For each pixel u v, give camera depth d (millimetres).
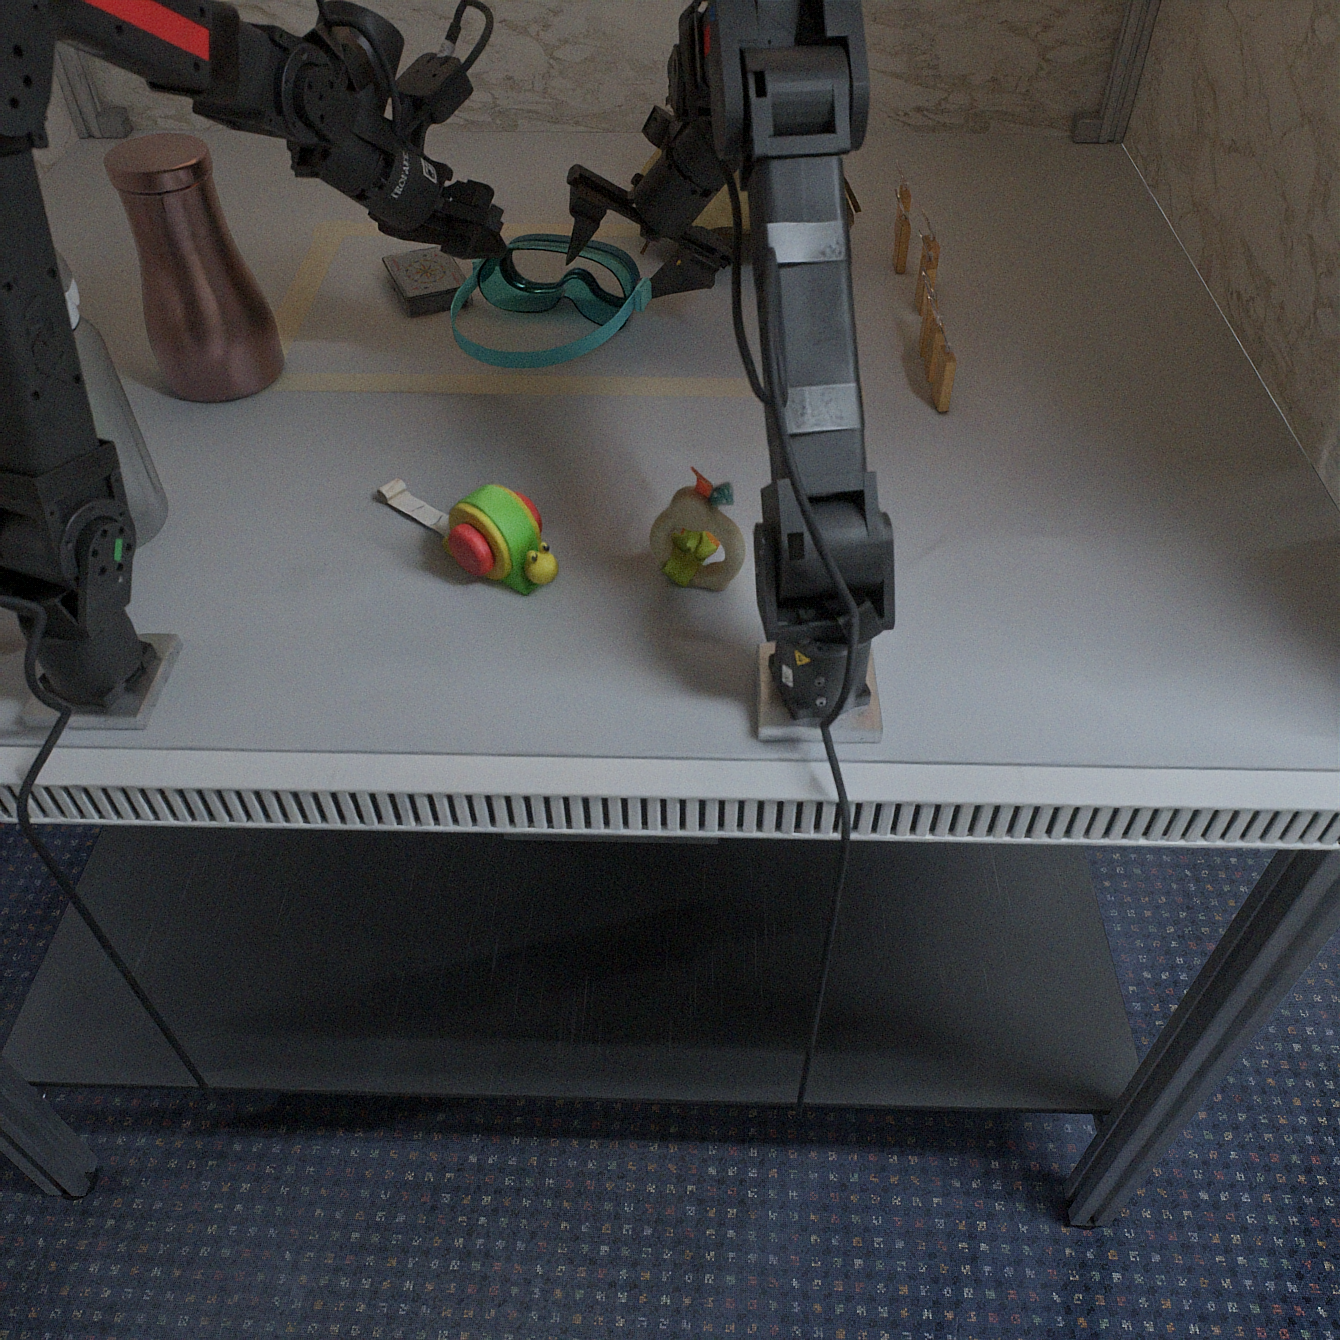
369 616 842
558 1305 1331
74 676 745
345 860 1480
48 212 1307
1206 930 1665
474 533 829
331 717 774
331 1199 1414
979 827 747
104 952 1391
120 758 755
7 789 752
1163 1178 1425
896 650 814
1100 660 806
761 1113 1484
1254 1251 1366
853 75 666
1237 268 1104
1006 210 1293
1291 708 774
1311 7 976
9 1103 1244
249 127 785
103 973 1371
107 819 769
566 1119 1481
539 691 790
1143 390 1040
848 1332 1310
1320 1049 1539
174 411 1028
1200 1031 1028
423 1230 1389
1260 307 1057
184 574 876
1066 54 1374
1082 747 752
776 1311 1325
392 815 758
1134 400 1029
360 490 947
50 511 675
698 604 849
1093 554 885
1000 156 1395
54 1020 1330
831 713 709
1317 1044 1544
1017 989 1348
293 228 1275
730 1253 1368
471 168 1381
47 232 624
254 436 1001
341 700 785
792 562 682
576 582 867
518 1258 1366
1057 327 1117
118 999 1348
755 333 1114
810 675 725
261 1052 1301
